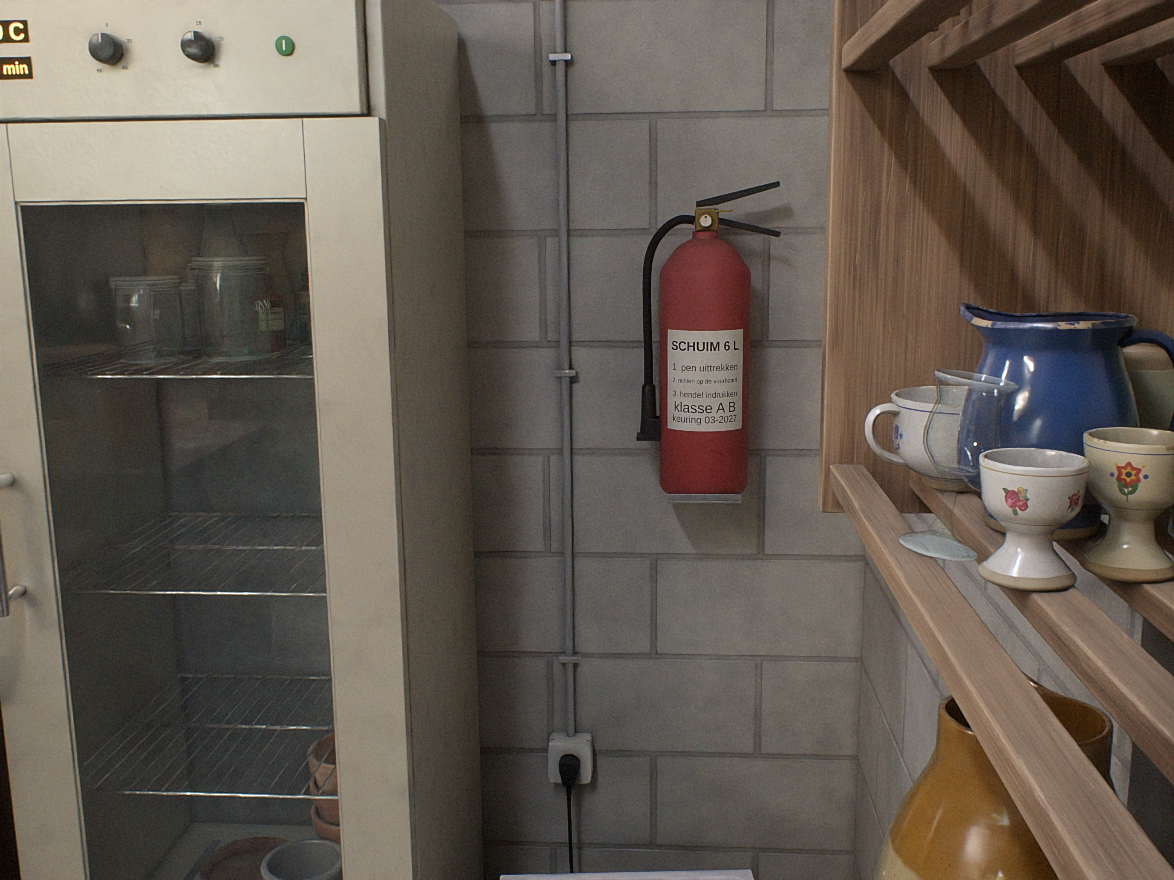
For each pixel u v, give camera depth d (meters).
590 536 2.156
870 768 2.056
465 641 2.060
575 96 2.006
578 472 2.134
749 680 2.188
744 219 2.025
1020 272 0.769
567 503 2.125
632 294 2.064
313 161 1.474
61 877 1.702
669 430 1.970
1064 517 0.521
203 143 1.480
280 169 1.480
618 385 2.098
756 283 2.045
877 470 0.802
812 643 2.164
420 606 1.690
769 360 2.069
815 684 2.180
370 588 1.580
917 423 0.704
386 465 1.544
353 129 1.463
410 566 1.625
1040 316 0.645
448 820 1.908
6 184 1.509
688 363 1.922
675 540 2.145
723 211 1.899
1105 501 0.543
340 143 1.467
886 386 0.790
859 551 2.123
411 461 1.629
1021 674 0.433
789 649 2.170
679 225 2.035
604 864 2.283
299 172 1.478
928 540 1.592
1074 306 0.771
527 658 2.212
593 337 2.084
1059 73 0.744
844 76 0.754
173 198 1.497
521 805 2.271
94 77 1.474
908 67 0.750
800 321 2.052
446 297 1.878
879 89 0.754
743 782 2.228
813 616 2.154
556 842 2.283
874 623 2.019
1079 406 0.576
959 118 0.754
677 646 2.185
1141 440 0.564
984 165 0.758
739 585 2.153
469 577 2.099
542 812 2.271
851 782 2.212
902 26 0.575
